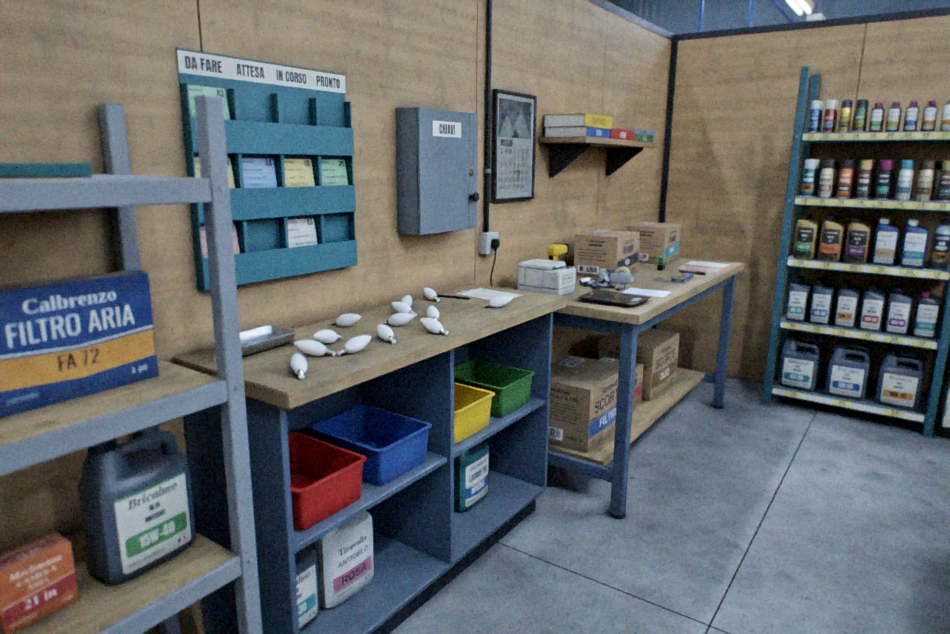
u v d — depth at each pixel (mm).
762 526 2562
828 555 2376
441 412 2007
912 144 3567
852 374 3595
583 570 2272
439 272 2497
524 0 2721
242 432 1359
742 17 10968
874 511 2683
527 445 2618
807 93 3807
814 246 3603
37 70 1310
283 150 1786
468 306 2244
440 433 2026
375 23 2048
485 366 2594
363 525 1930
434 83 2321
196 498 1712
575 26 3111
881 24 3549
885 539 2482
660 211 4424
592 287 2886
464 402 2321
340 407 2129
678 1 11497
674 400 3377
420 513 2141
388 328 1797
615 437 2546
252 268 1756
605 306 2504
